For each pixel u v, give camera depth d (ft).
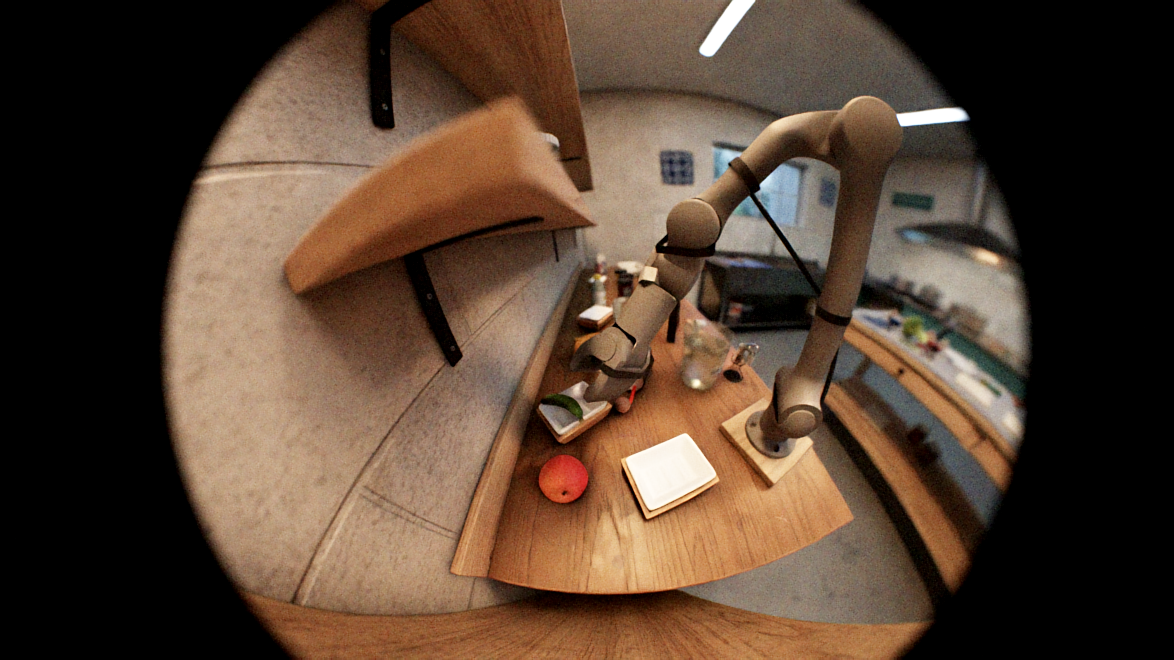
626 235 7.080
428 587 0.317
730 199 0.566
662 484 0.850
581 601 0.876
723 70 2.452
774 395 0.954
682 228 0.678
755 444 0.909
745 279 5.787
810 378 0.647
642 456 0.924
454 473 0.640
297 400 0.177
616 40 1.982
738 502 0.741
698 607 0.535
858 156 0.201
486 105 0.722
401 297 0.490
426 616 0.233
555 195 0.245
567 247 3.655
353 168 0.234
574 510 0.838
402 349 0.495
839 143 0.229
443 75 0.358
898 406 2.722
